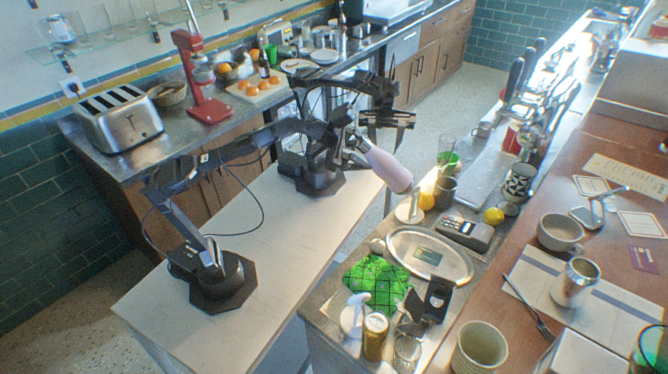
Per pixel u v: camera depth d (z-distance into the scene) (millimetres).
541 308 822
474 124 3347
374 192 1395
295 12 2595
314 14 2746
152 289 1109
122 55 1841
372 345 850
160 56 1990
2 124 1586
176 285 1116
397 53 2826
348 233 1259
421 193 1286
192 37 1598
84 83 1763
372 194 1387
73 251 2071
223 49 2272
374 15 2663
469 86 3899
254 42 2411
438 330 979
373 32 2684
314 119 826
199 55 1673
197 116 1833
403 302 890
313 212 1327
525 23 3741
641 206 1045
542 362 702
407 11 2740
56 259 2015
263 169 2182
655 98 1277
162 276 1143
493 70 4165
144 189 785
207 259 973
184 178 784
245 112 1882
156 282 1127
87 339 1939
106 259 2256
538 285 865
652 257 913
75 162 1881
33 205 1814
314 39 2477
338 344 962
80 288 2179
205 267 975
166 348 970
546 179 1146
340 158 823
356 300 912
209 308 1044
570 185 1122
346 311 1015
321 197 1385
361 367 940
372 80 1021
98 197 2052
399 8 2765
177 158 850
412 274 1114
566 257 924
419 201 1285
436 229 1226
